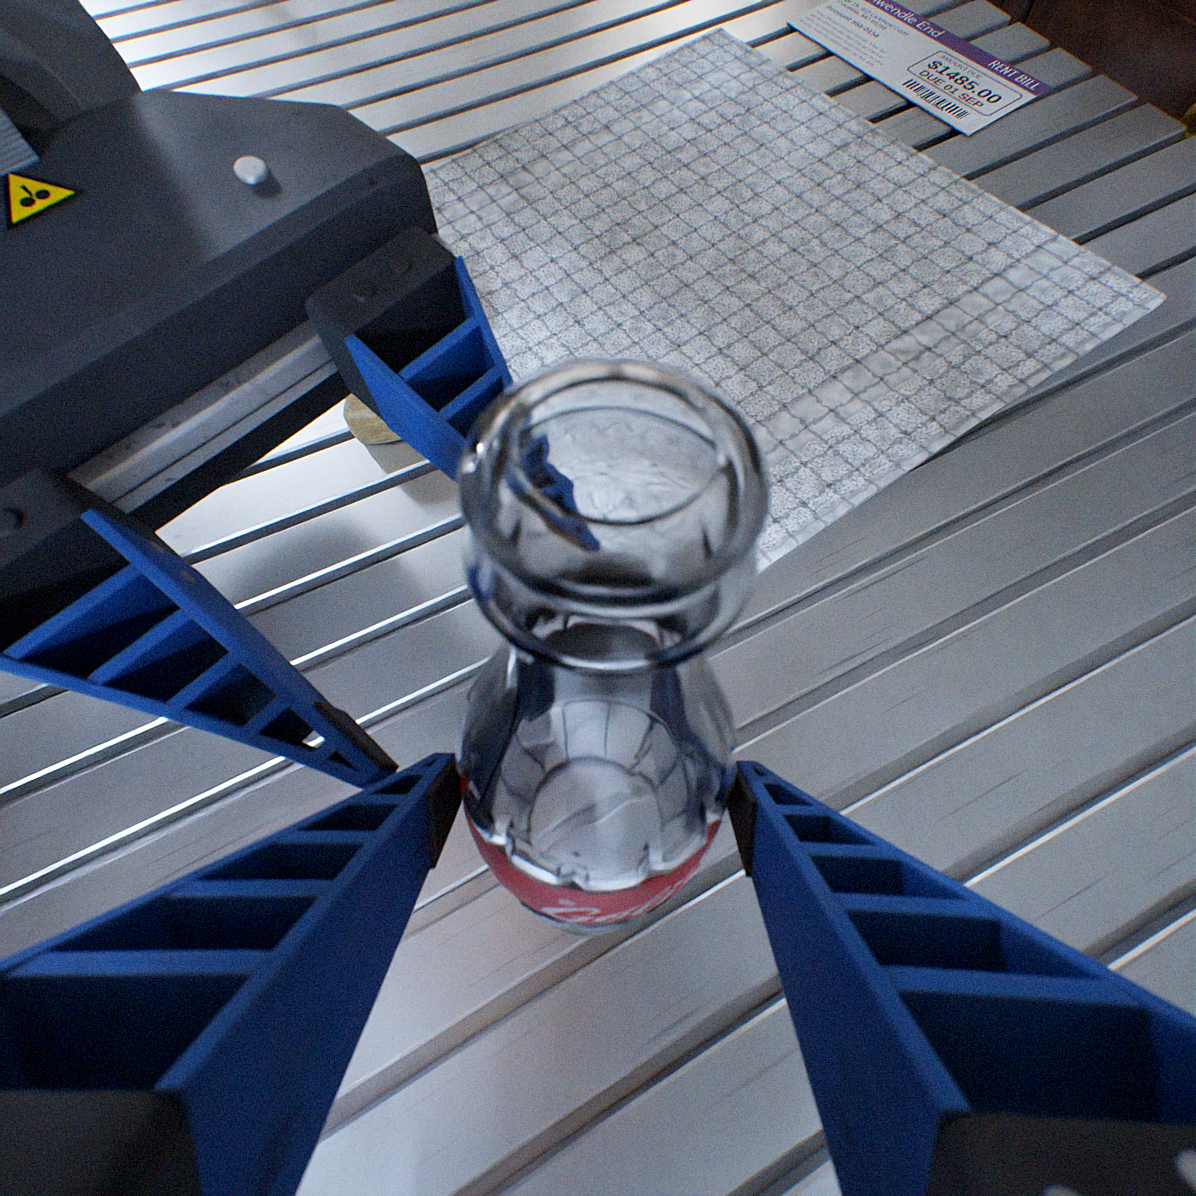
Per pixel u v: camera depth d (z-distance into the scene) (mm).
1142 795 272
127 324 103
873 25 534
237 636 99
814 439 355
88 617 97
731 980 246
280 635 315
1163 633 304
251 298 114
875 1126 51
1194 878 260
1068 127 472
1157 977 245
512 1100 232
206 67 536
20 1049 55
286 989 54
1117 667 297
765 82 503
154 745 293
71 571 104
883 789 276
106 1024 54
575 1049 238
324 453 365
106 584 97
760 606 315
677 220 440
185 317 108
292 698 97
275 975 52
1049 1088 55
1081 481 341
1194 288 398
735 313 400
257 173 113
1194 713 287
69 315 102
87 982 53
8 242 105
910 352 380
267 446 139
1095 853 263
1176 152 454
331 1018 63
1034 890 257
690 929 253
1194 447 348
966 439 371
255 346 121
